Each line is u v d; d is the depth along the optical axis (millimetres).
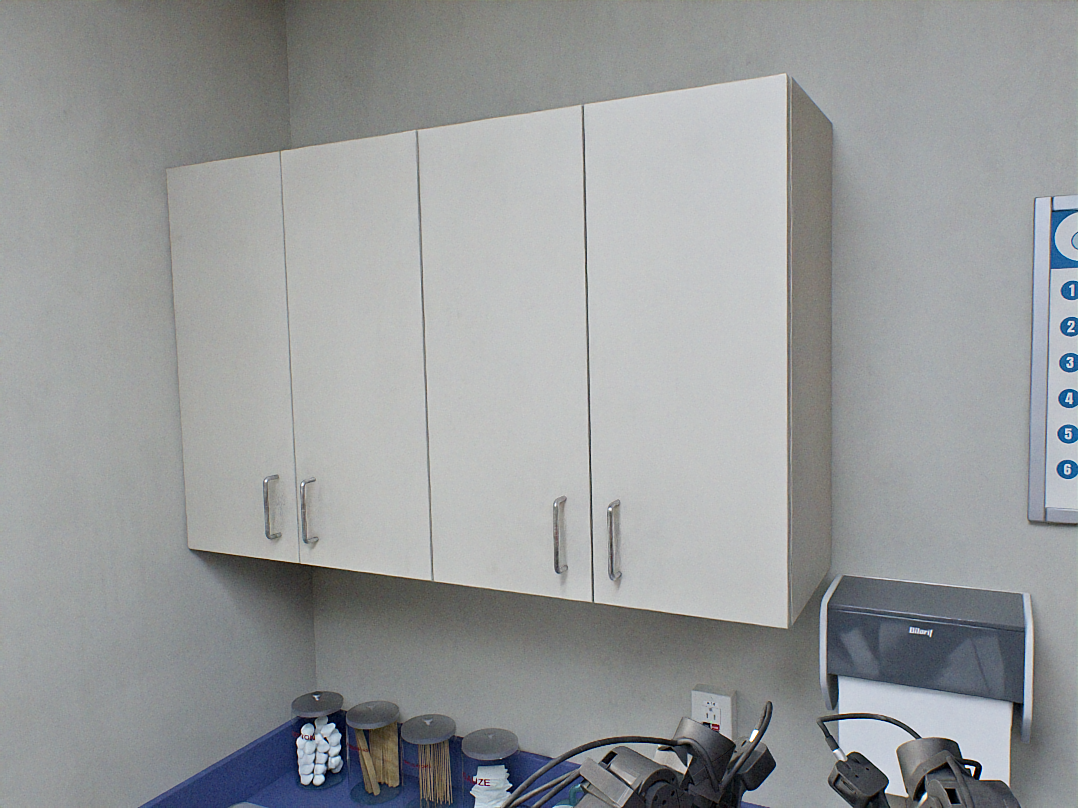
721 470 1155
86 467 1460
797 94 1126
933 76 1297
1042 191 1245
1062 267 1231
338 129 1811
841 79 1356
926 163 1311
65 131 1418
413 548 1400
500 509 1318
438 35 1682
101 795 1495
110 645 1505
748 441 1136
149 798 1580
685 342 1163
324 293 1440
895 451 1365
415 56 1710
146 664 1570
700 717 1512
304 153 1435
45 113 1388
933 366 1330
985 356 1296
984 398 1301
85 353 1455
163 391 1593
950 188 1299
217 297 1553
